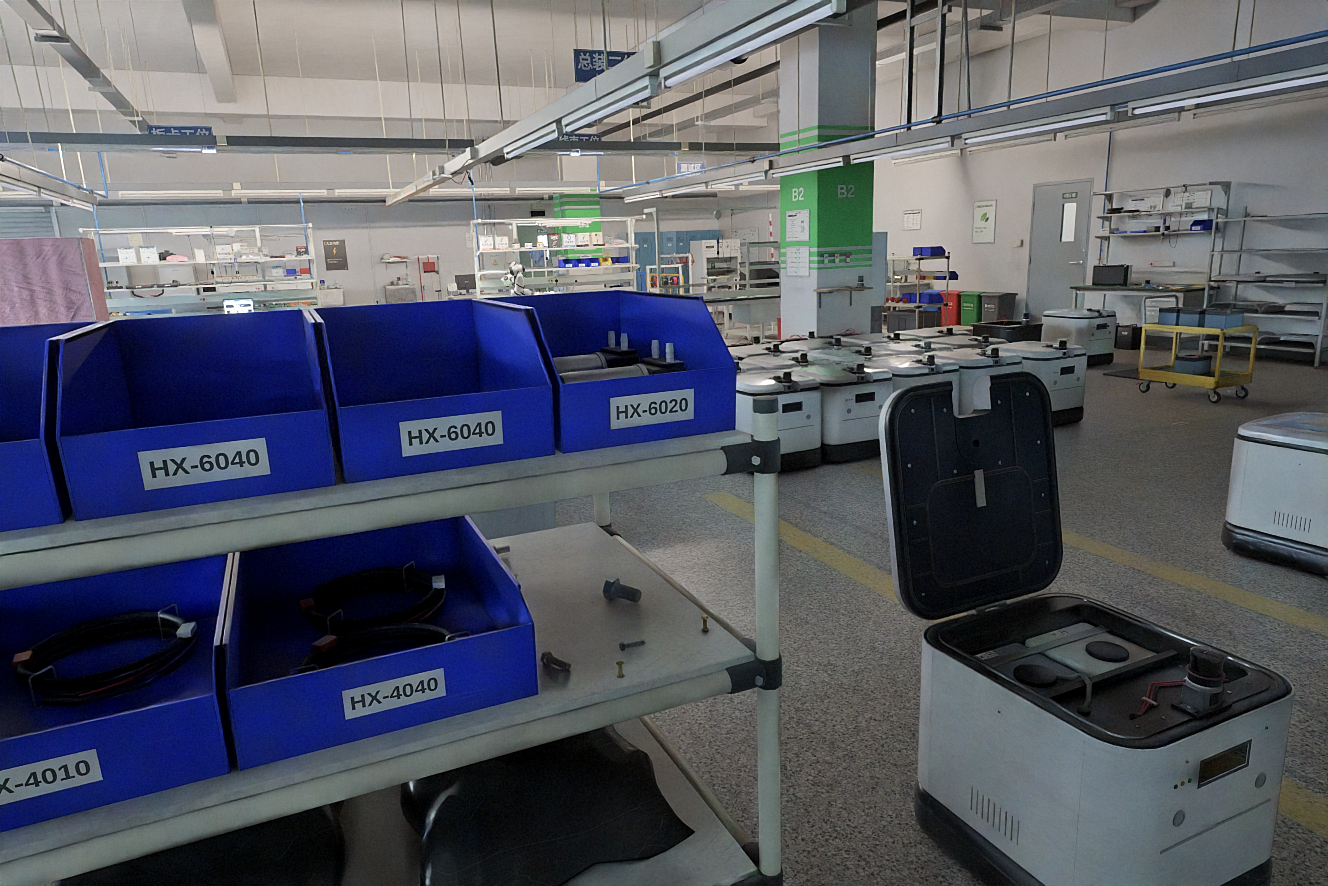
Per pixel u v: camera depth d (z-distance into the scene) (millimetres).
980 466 2112
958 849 1945
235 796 788
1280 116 8852
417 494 803
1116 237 10716
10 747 727
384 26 11157
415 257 17467
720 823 1157
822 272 8897
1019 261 12149
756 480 955
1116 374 8420
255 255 10176
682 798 1212
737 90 16827
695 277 17940
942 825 1985
